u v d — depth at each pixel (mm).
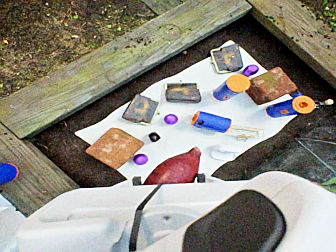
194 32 415
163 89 461
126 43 398
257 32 503
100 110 447
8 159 353
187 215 91
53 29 1019
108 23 1047
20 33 1001
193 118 424
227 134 465
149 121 440
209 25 420
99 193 140
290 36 433
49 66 993
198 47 487
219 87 416
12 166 345
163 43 406
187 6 420
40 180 353
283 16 437
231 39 497
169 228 92
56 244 83
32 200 348
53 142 429
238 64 452
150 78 465
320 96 501
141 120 432
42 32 1012
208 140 459
